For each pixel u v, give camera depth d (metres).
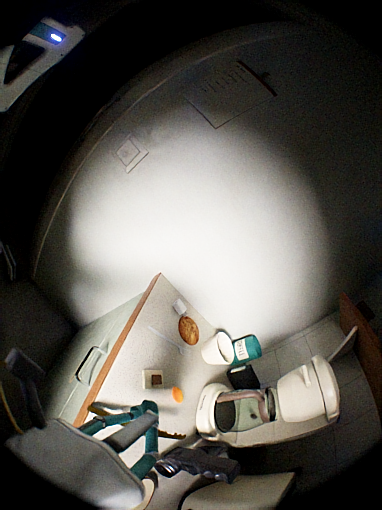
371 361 0.139
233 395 0.217
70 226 0.474
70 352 0.469
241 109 0.263
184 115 0.298
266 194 0.351
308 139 0.266
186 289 0.499
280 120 0.263
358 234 0.327
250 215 0.379
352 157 0.241
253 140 0.302
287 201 0.347
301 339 0.489
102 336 0.405
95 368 0.254
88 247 0.496
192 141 0.326
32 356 0.435
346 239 0.345
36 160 0.997
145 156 0.354
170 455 0.103
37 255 0.568
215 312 0.524
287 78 0.193
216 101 0.263
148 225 0.430
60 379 0.285
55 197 0.422
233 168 0.340
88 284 0.575
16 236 0.666
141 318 0.318
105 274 0.532
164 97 0.279
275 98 0.237
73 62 0.891
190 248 0.440
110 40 0.827
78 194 0.420
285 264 0.416
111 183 0.394
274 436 0.144
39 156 1.044
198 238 0.425
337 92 0.154
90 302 0.625
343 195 0.299
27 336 0.479
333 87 0.150
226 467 0.059
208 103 0.268
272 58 0.166
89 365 0.281
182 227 0.419
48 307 0.708
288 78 0.192
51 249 0.542
